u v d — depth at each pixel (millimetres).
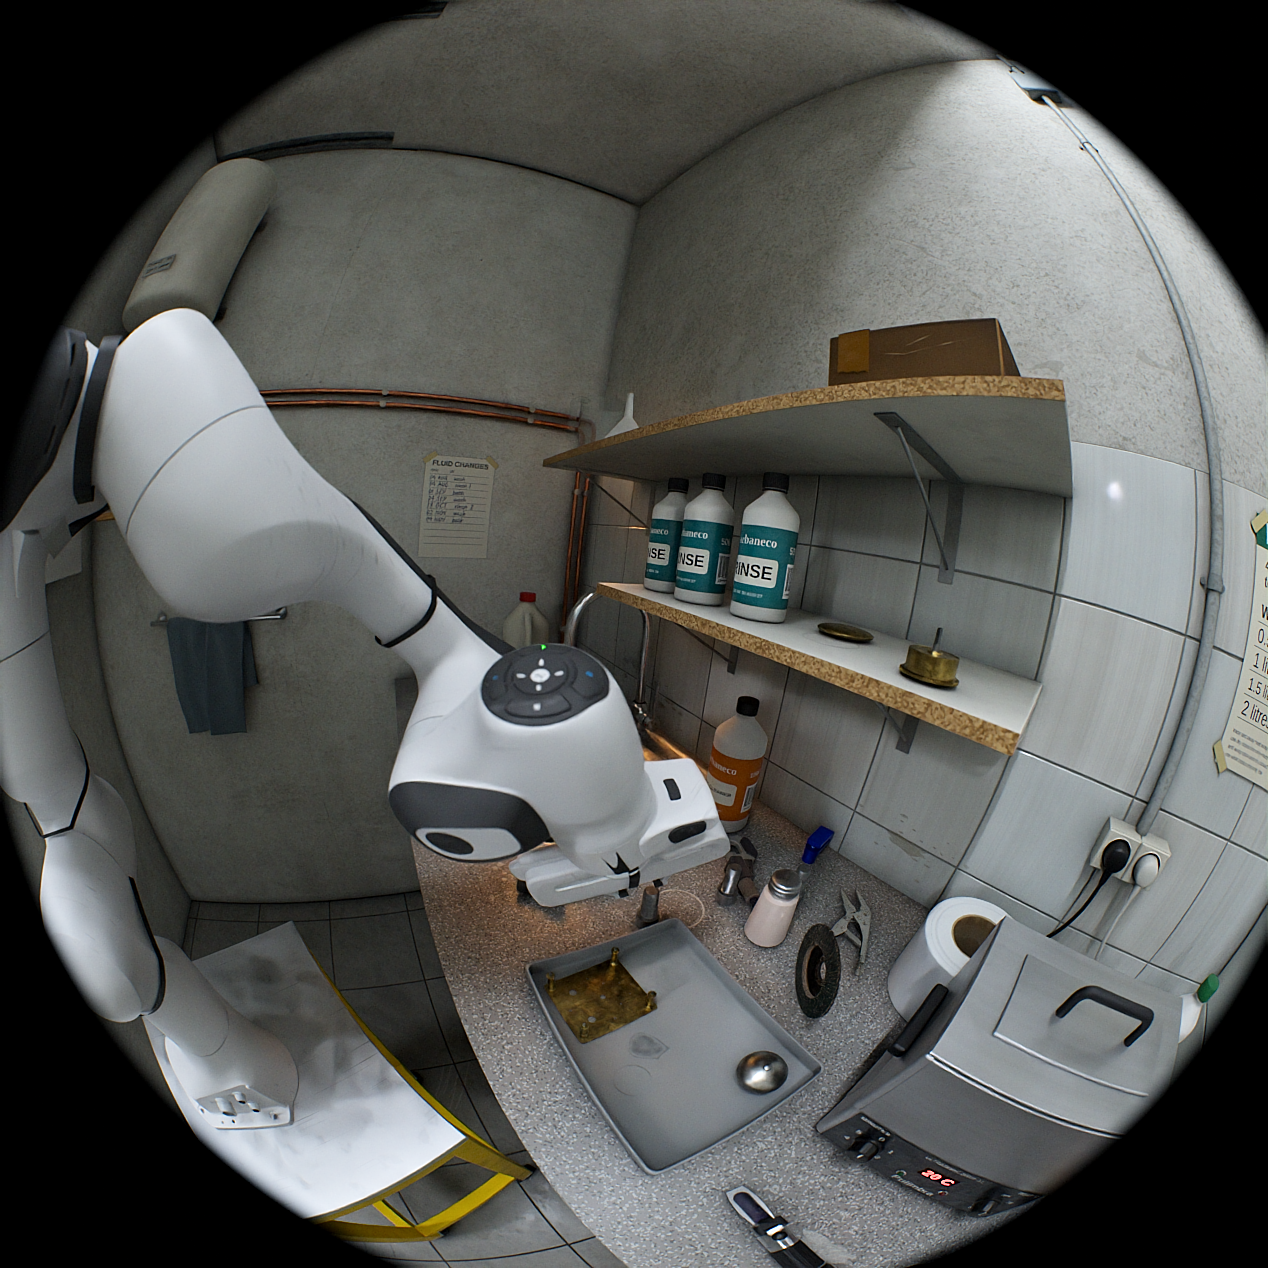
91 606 363
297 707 932
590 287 1082
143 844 472
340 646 986
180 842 649
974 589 446
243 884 825
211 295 310
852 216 459
